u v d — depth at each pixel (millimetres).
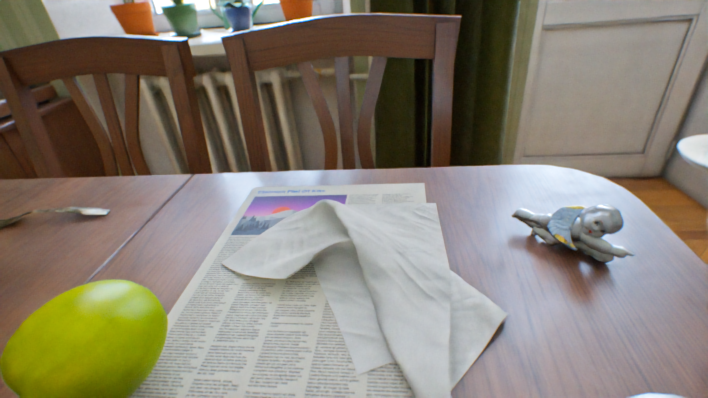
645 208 446
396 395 277
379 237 390
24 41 1447
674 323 309
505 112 1241
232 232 474
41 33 1423
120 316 261
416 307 329
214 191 573
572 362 287
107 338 249
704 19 1507
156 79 1530
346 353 310
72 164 1513
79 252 466
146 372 277
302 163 1746
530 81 1702
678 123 1740
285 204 522
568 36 1606
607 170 1901
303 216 480
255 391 288
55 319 246
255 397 284
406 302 331
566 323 318
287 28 657
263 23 1696
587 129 1816
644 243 394
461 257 399
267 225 481
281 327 339
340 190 543
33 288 414
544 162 1911
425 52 656
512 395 270
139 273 421
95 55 721
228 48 666
